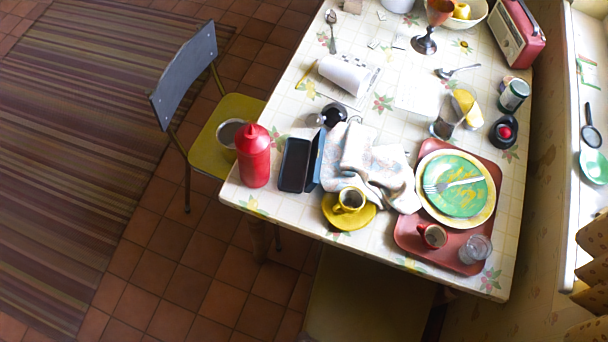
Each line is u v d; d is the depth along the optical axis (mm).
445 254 1018
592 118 1031
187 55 1232
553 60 1328
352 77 1162
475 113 1180
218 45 2261
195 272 1682
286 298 1667
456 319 1433
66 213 1733
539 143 1261
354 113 1198
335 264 1287
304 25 2396
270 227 1804
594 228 675
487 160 1142
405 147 1159
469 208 1057
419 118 1211
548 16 1488
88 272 1624
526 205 1211
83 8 2352
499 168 1133
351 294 1253
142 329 1549
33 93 2022
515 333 972
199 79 2138
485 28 1442
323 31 1345
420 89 1262
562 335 765
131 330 1542
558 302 835
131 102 2039
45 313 1518
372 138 1126
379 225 1044
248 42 2296
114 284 1620
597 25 1249
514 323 1000
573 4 1269
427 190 1059
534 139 1313
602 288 593
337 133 1120
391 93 1245
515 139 1203
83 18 2308
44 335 1481
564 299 816
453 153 1134
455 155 1123
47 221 1705
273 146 1124
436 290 1327
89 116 1981
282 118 1169
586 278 682
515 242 1050
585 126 1002
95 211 1753
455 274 998
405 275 1290
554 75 1286
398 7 1401
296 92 1216
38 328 1485
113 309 1572
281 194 1061
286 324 1617
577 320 735
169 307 1603
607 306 621
